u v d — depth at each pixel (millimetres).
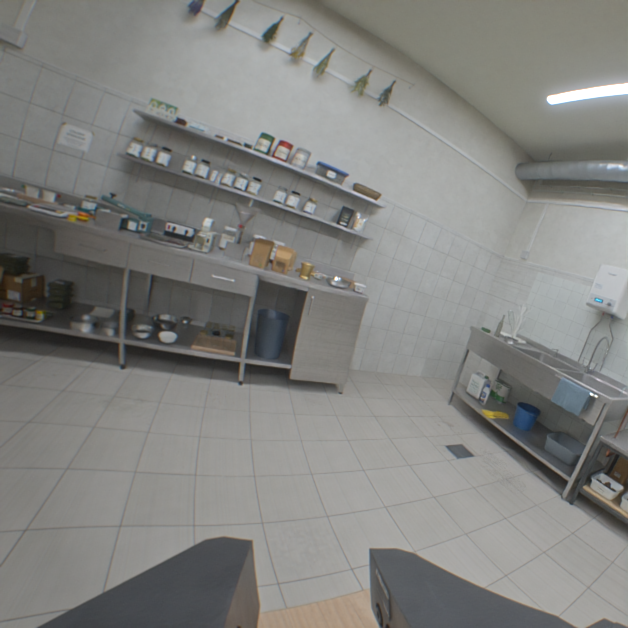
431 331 3489
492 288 3912
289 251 1667
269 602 564
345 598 251
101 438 425
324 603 227
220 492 809
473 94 2441
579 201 3300
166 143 786
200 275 1135
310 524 1015
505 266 3837
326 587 778
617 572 1545
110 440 464
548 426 3120
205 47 639
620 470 2379
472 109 2683
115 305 822
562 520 1930
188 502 633
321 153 1853
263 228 1740
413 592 60
